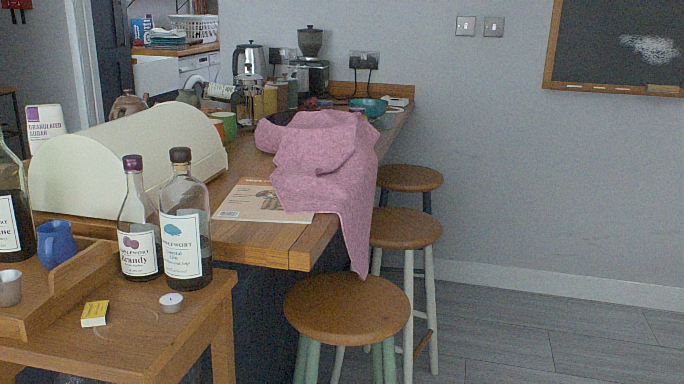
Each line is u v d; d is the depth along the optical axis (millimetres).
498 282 2746
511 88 2452
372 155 1594
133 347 810
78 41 3127
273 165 1526
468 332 2379
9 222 1003
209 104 2346
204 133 1368
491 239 2699
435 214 2726
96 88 3291
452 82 2504
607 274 2618
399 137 2645
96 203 1113
